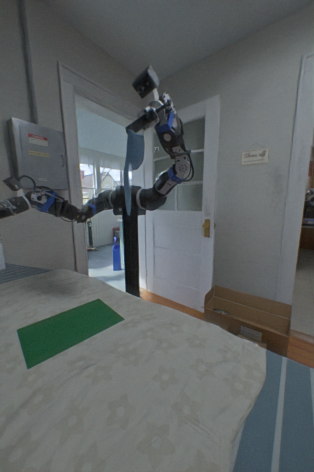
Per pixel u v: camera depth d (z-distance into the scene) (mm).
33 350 321
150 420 216
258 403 236
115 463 181
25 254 1277
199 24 1372
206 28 1404
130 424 213
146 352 314
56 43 1303
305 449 192
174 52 1626
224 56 1590
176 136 644
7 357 307
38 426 211
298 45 1304
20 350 322
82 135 3597
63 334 359
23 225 1251
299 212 1422
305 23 1268
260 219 1604
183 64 1769
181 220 1933
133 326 381
